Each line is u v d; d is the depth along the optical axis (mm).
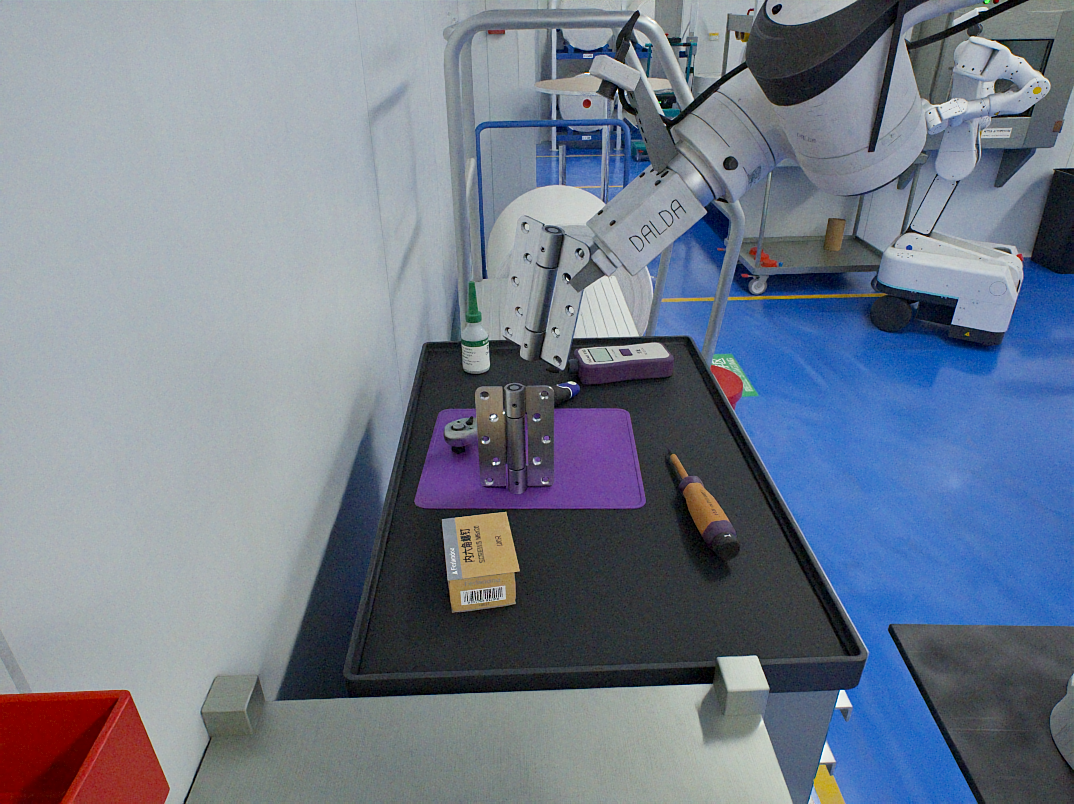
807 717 679
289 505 800
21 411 372
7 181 367
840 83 498
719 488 883
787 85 507
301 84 893
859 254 4225
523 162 4226
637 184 674
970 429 2774
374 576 749
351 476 1100
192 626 558
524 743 570
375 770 551
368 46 1332
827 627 686
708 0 8048
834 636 676
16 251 372
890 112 523
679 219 638
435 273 2363
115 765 272
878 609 1963
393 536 811
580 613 705
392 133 1576
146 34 513
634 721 586
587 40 7599
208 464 595
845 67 487
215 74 631
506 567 699
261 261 734
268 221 758
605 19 1285
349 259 1128
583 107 7915
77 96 428
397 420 1535
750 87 612
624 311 1864
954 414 2875
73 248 420
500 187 4293
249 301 697
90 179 439
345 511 1056
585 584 740
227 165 652
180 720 534
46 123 399
